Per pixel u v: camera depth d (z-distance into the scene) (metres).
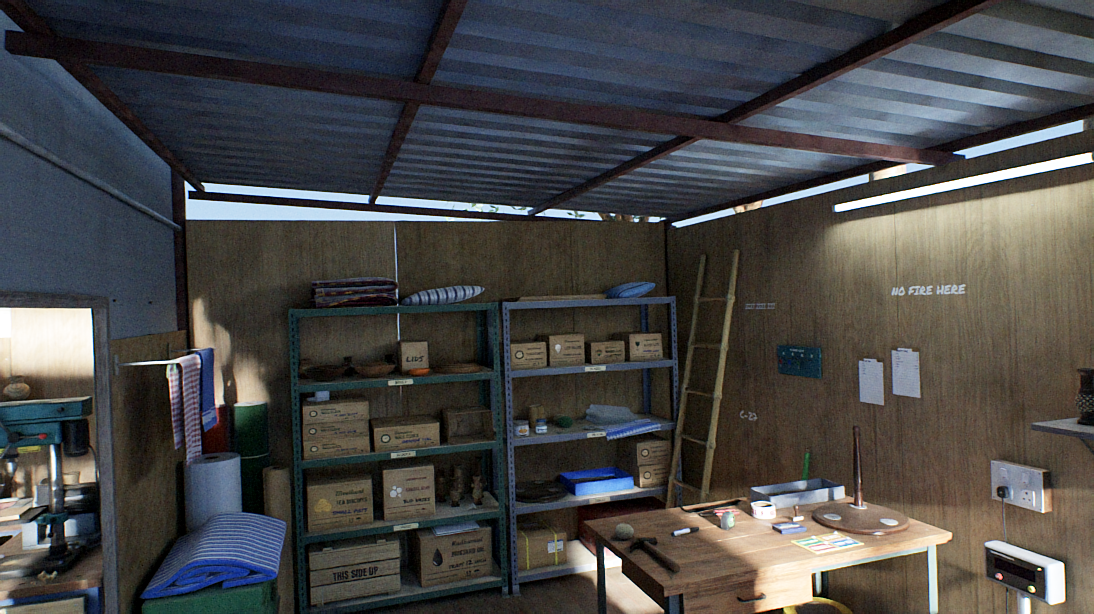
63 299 2.105
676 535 2.757
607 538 2.757
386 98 2.042
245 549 2.939
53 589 2.481
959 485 2.724
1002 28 1.683
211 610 2.710
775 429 3.836
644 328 4.894
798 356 3.608
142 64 1.810
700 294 4.434
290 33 1.822
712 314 4.419
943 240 2.754
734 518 2.848
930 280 2.820
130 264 3.034
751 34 1.825
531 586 4.200
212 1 1.630
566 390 4.714
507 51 1.899
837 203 3.312
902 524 2.737
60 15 1.727
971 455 2.668
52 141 2.190
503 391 4.568
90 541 2.935
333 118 2.597
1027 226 2.424
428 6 1.631
